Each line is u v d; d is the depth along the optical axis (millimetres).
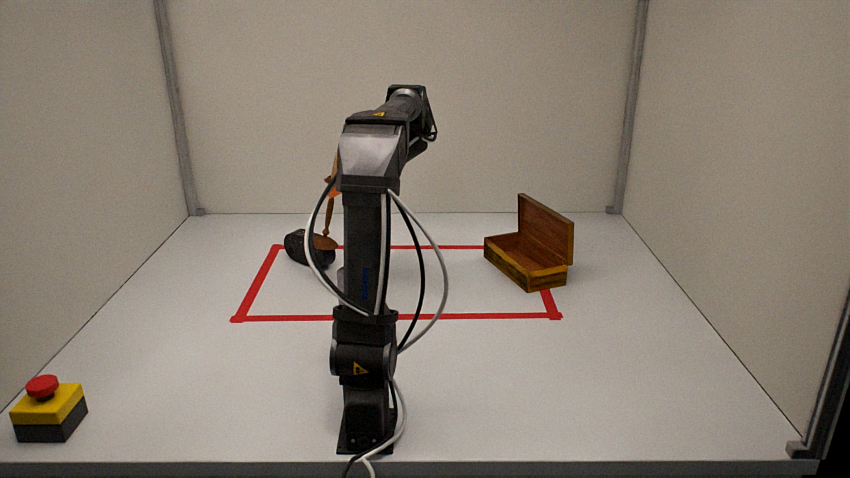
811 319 866
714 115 1153
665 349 1095
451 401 967
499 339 1128
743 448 867
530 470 855
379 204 795
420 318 1198
